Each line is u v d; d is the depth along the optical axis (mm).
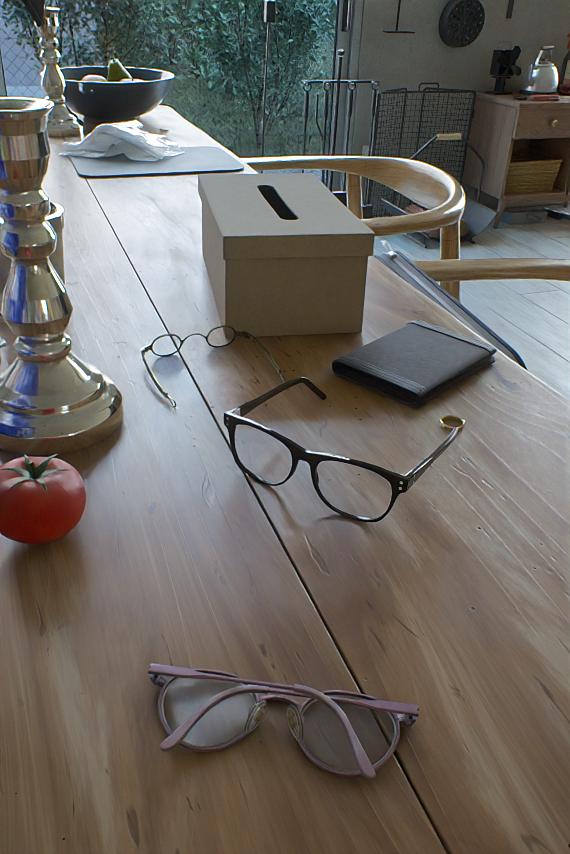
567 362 2460
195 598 418
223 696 352
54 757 332
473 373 663
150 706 356
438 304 867
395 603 420
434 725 352
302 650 389
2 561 439
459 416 602
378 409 608
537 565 451
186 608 412
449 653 390
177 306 778
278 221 712
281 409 602
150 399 609
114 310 765
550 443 572
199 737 343
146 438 559
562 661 388
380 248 3424
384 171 1679
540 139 3841
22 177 466
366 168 1701
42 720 348
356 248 687
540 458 553
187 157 1377
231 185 838
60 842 300
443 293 891
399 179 1652
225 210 744
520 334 2642
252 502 496
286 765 332
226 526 474
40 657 379
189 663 379
